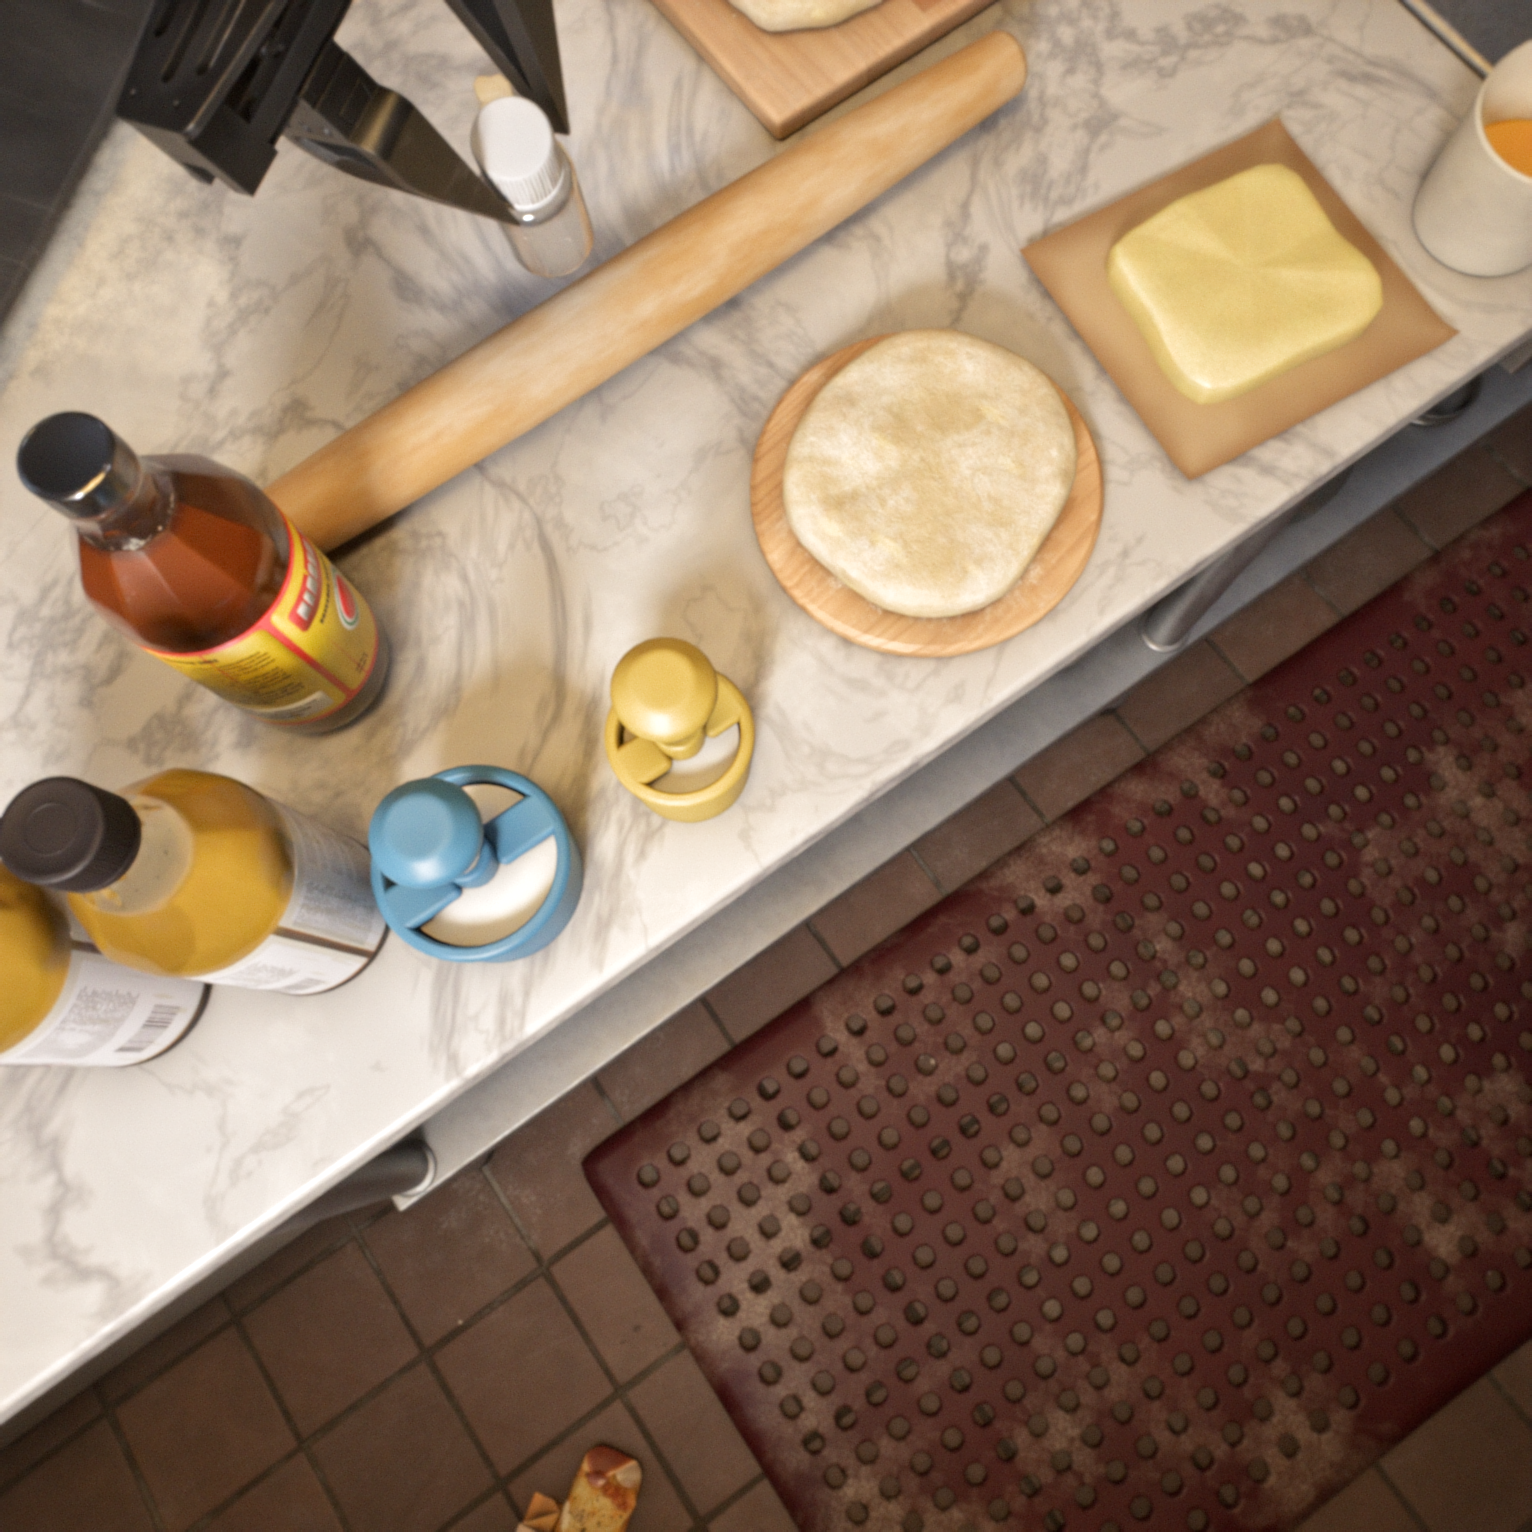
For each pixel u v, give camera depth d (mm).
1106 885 1408
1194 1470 1249
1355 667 1465
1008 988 1376
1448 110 611
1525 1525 1249
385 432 530
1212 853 1411
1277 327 556
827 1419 1268
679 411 579
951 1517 1243
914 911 1415
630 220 606
